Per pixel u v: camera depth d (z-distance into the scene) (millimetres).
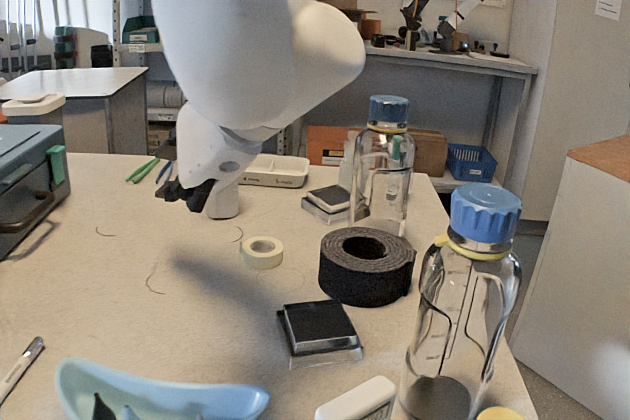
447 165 2693
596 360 1338
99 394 397
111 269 597
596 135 2202
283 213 778
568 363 1432
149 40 2255
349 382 455
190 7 232
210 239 687
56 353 447
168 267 614
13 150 628
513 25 2495
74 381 396
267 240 657
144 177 875
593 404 1360
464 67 2188
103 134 1213
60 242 645
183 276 598
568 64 2055
